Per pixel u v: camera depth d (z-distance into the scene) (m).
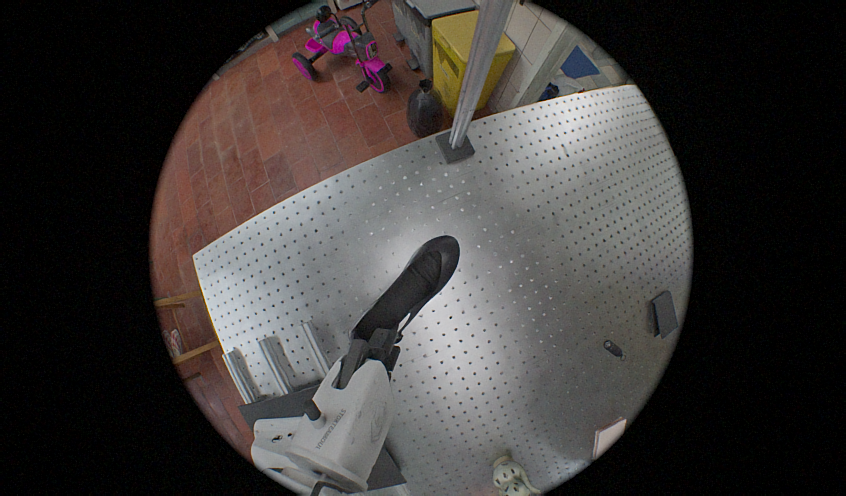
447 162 0.400
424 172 0.407
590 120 0.414
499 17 0.141
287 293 0.397
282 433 0.340
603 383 0.392
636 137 0.414
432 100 1.006
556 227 0.404
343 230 0.402
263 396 0.389
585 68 1.318
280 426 0.352
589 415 0.389
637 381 0.392
